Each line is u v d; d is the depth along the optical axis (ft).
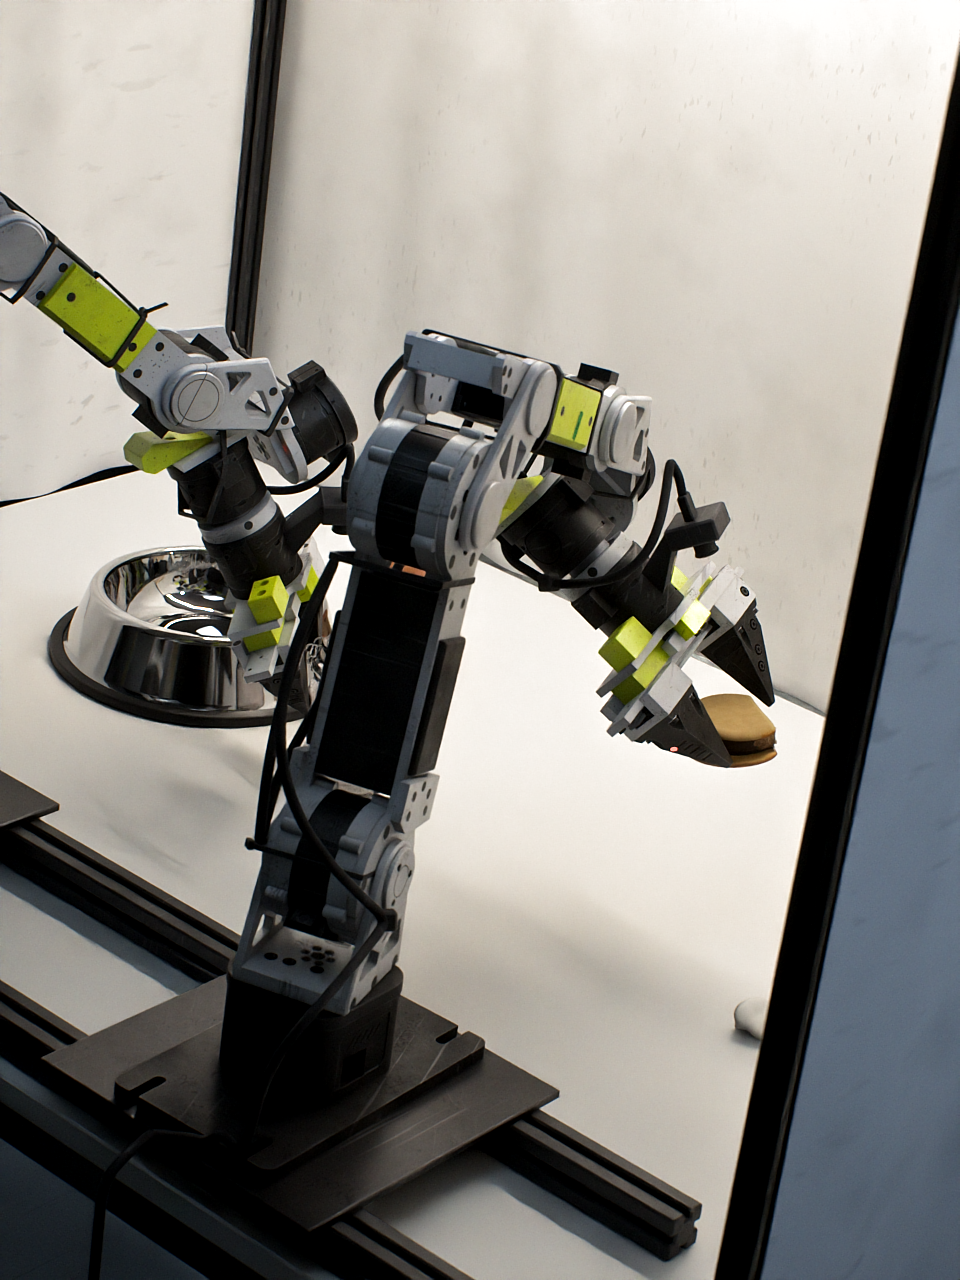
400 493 5.553
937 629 4.394
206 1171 5.638
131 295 8.874
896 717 4.409
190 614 8.079
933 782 4.560
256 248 9.058
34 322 8.554
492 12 8.294
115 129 8.554
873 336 7.728
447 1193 5.853
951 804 4.627
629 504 6.621
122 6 8.391
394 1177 5.675
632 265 8.211
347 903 5.661
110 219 8.679
